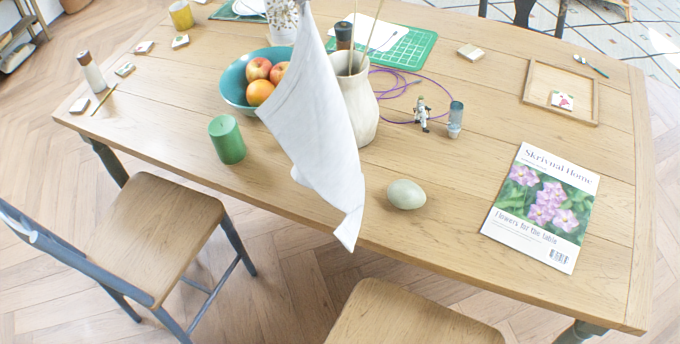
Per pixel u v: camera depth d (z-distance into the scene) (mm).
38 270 1759
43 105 2650
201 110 1147
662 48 2325
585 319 694
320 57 569
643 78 1059
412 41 1232
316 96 609
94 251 1250
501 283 748
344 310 1061
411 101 1073
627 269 712
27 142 2408
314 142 666
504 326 1404
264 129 1068
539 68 1106
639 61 2236
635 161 874
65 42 3244
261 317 1544
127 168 2109
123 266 1206
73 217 1945
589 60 1125
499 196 861
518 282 744
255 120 1093
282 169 980
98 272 899
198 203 1326
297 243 1729
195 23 1470
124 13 3344
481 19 1290
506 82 1087
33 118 2572
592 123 950
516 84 1079
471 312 1459
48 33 3309
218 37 1378
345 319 1046
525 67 1121
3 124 2620
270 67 1084
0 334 1533
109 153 1456
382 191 912
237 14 1453
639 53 2291
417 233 839
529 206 836
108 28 3213
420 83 1113
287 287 1612
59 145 2322
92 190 2045
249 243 1752
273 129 699
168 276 1172
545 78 1078
